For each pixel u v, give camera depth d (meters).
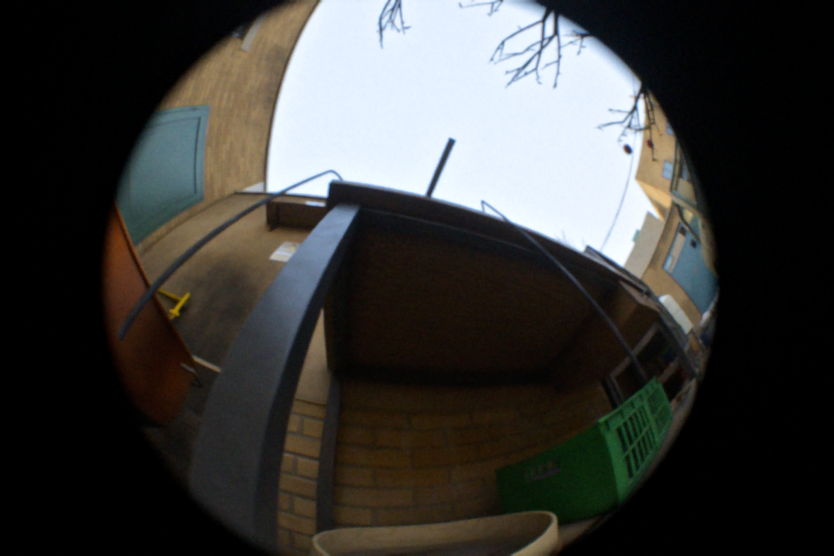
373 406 0.614
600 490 0.095
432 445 0.537
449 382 0.679
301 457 0.403
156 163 0.513
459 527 0.206
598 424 0.184
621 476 0.082
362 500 0.345
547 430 0.602
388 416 0.597
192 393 0.374
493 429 0.607
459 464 0.488
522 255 0.418
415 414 0.619
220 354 0.550
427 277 0.470
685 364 0.239
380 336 0.576
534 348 0.676
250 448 0.055
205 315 0.641
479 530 0.183
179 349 0.188
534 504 0.200
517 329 0.599
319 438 0.473
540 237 0.420
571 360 0.655
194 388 0.392
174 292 0.631
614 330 0.108
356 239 0.409
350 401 0.607
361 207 0.360
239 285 0.856
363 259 0.436
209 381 0.449
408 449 0.514
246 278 0.911
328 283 0.204
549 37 0.302
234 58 0.574
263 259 1.075
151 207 0.650
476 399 0.710
